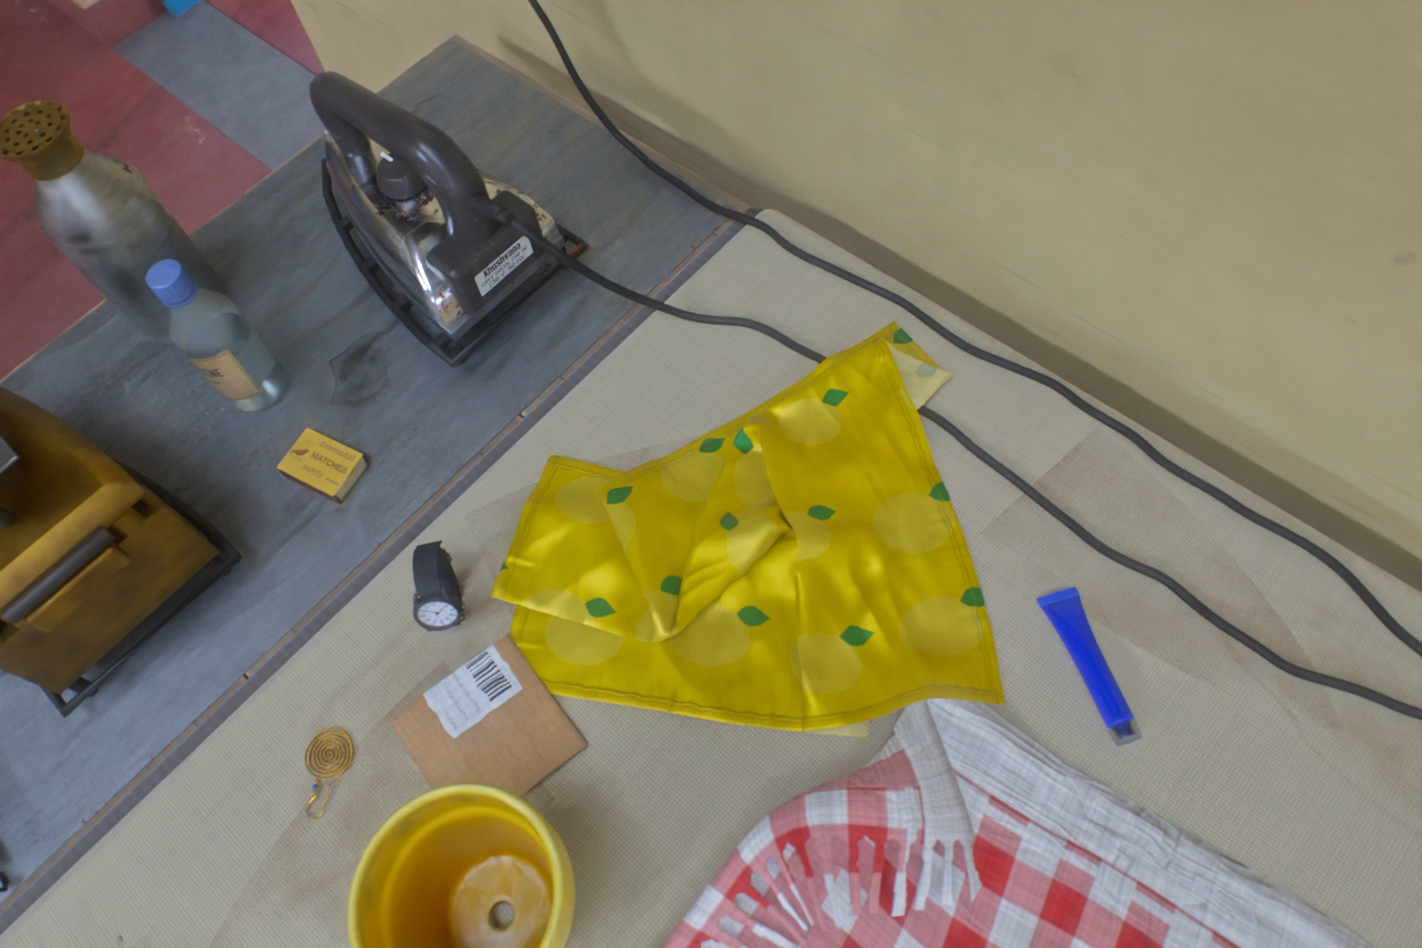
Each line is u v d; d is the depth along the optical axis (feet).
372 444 2.294
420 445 2.280
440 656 1.992
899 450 2.097
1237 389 2.003
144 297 2.333
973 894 1.681
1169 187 1.775
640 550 1.992
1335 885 1.642
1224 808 1.715
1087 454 2.067
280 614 2.110
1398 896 1.625
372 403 2.350
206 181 6.442
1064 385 2.130
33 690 2.080
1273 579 1.901
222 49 7.084
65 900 1.831
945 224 2.271
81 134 6.797
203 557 2.064
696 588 1.951
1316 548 1.900
